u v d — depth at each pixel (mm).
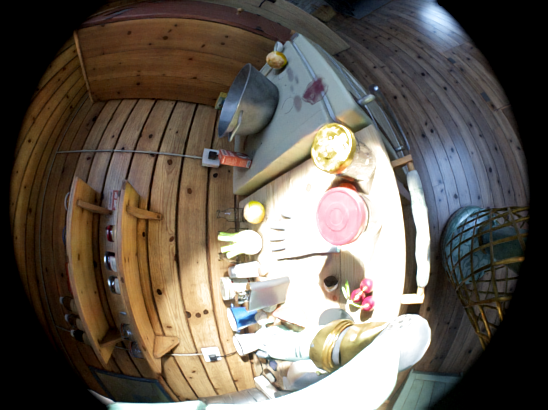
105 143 401
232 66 521
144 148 541
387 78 647
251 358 549
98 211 326
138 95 488
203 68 494
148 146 554
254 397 231
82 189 245
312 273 322
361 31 620
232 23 274
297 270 366
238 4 427
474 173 218
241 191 640
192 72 498
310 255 335
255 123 412
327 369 72
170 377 257
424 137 527
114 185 432
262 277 478
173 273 518
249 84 310
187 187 638
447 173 411
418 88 445
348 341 78
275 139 404
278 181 468
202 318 519
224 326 556
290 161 409
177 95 617
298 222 362
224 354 504
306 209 360
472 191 243
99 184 378
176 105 662
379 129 281
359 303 208
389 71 604
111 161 427
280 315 293
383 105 212
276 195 472
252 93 329
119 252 288
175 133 643
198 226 630
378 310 171
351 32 733
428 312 353
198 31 272
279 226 431
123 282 267
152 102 575
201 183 678
